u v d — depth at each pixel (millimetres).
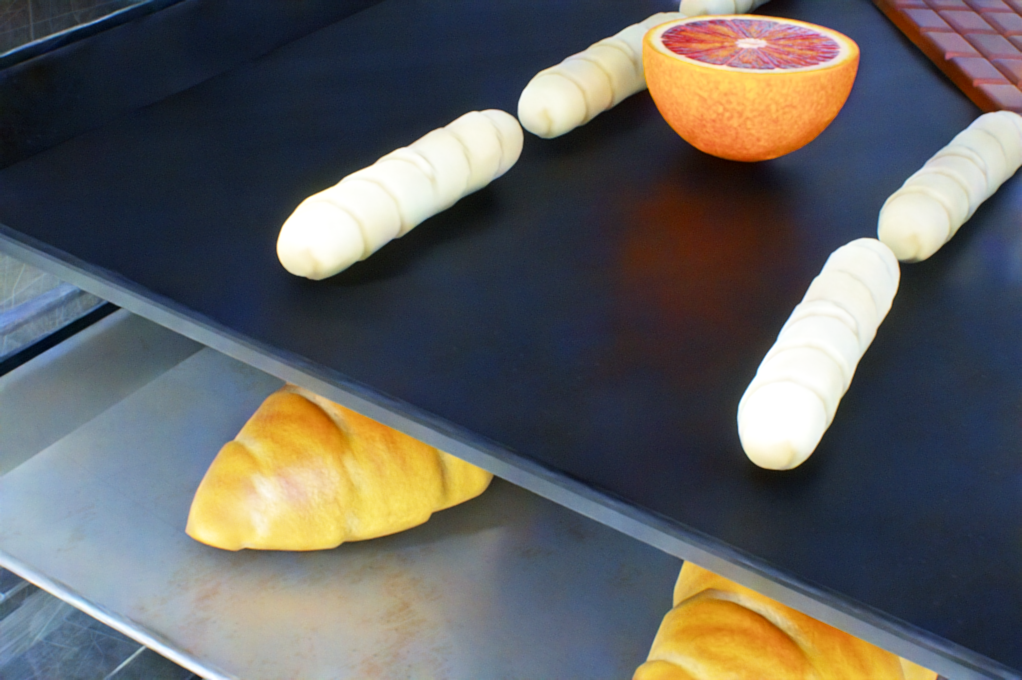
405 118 556
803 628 447
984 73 634
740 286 479
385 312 444
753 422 386
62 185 487
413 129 549
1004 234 528
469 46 620
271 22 604
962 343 464
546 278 470
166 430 572
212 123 536
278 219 484
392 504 510
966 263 508
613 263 483
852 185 549
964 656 318
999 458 415
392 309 446
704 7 637
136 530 523
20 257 435
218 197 492
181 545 519
